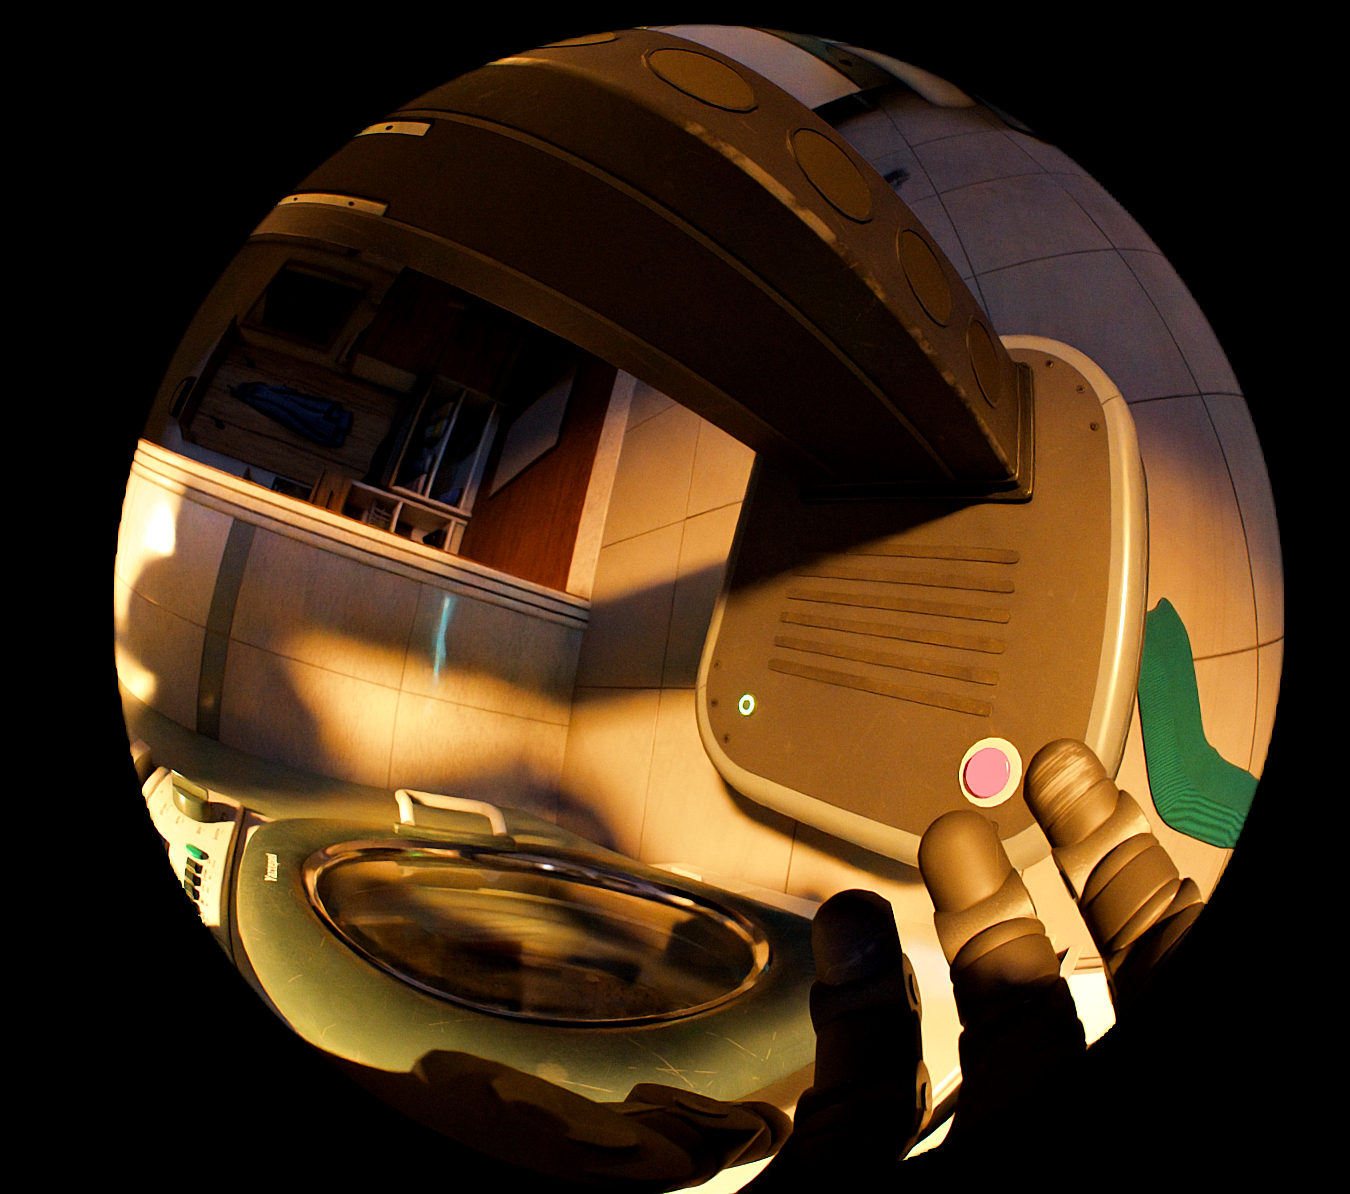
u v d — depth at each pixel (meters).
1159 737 0.371
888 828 0.358
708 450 1.082
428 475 2.248
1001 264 0.633
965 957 0.060
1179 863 0.290
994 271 0.645
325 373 2.063
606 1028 0.176
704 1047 0.167
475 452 2.402
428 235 0.208
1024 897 0.062
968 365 0.271
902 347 0.243
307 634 0.809
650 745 0.971
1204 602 0.355
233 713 0.668
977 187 0.677
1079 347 0.521
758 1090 0.153
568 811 1.114
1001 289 0.632
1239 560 0.309
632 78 0.107
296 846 0.267
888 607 0.411
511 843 0.499
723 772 0.498
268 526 0.745
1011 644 0.327
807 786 0.422
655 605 1.071
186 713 0.574
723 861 0.772
